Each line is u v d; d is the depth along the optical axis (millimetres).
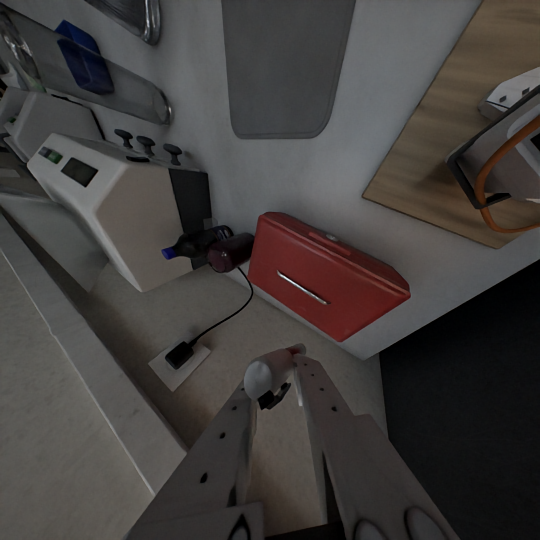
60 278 365
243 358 312
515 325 175
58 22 337
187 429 217
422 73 135
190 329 336
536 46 103
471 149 96
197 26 204
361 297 189
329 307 225
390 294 168
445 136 139
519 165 74
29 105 356
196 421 225
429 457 189
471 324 218
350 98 164
